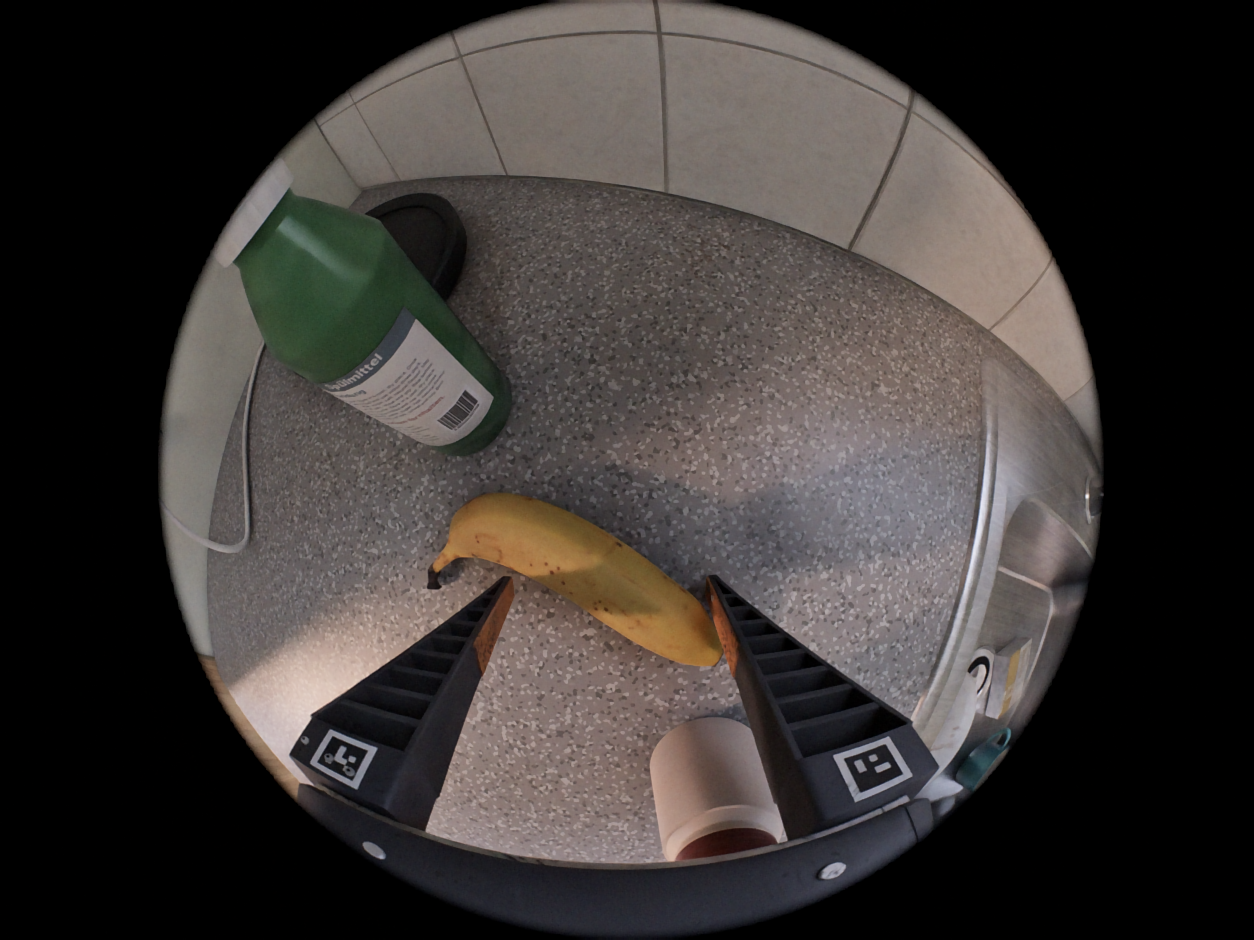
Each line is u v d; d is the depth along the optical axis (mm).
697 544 208
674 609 169
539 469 222
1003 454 199
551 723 193
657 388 227
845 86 107
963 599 183
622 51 134
